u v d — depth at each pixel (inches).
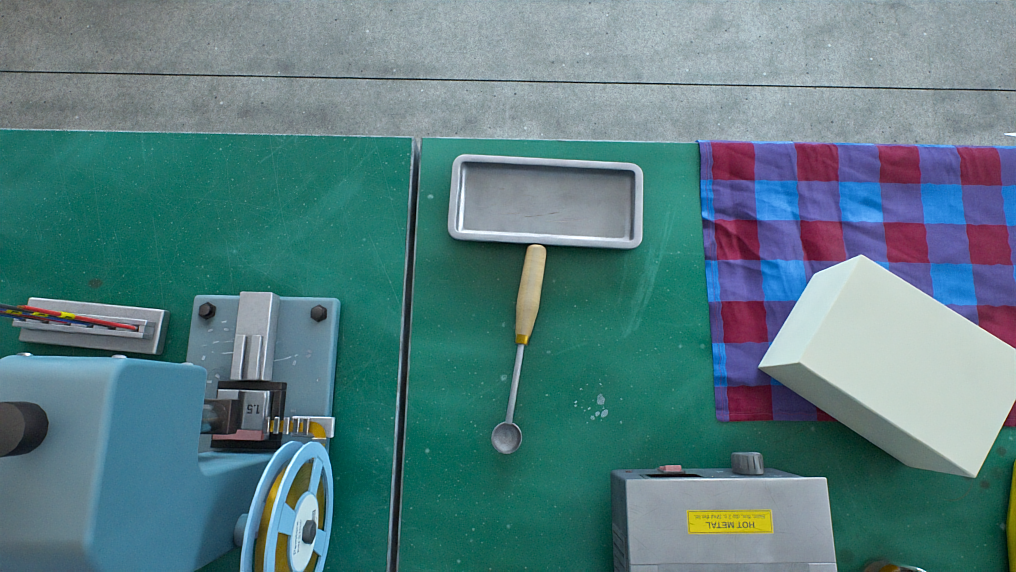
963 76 55.06
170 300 20.04
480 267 20.20
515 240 19.73
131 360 10.89
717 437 19.03
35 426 9.59
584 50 55.86
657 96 54.87
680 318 19.80
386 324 19.83
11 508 9.92
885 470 18.79
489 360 19.57
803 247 20.22
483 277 20.13
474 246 20.35
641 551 15.20
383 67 55.65
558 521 18.55
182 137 21.22
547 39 56.12
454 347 19.66
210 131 54.48
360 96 55.08
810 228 20.35
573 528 18.51
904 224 20.36
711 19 56.42
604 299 19.95
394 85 55.28
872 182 20.62
